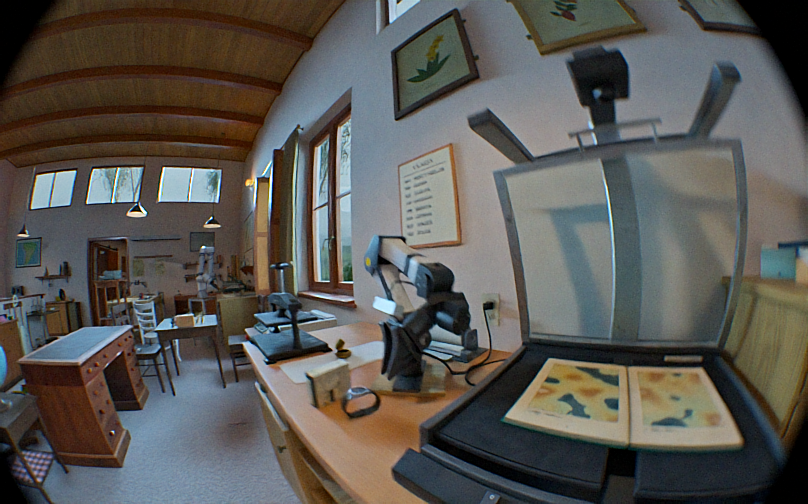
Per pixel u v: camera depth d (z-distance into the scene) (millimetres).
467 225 908
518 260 531
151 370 1975
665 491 68
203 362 2588
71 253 2281
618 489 141
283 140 2699
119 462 514
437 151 976
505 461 219
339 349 852
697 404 135
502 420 300
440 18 840
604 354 435
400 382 587
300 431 405
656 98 330
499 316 823
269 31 1813
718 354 193
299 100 2347
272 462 1121
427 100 972
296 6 1625
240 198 5661
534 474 188
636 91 375
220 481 830
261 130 4037
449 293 517
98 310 1491
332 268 1934
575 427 229
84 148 2000
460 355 763
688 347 261
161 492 538
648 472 105
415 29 1004
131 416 1034
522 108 687
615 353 413
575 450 197
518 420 282
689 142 175
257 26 1692
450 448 333
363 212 1400
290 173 2141
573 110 555
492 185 817
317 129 2076
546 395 329
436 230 1008
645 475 104
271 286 2311
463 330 494
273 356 757
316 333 1176
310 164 2264
